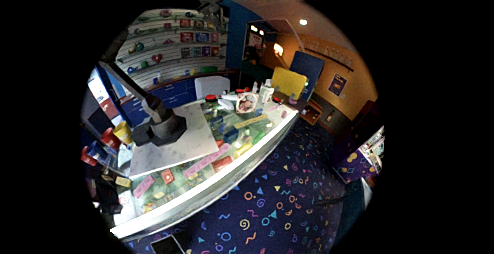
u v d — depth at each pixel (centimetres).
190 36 88.4
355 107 104.5
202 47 122.0
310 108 201.0
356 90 83.5
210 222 70.0
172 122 31.7
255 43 178.3
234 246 51.2
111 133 20.4
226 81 128.8
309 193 91.3
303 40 132.4
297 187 100.5
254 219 74.9
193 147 31.5
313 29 73.7
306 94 97.9
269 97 58.4
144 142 28.7
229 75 176.2
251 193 97.7
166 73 122.2
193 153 29.8
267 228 65.8
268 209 82.8
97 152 13.3
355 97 94.4
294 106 71.9
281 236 55.6
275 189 100.9
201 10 10.6
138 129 27.7
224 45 137.7
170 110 33.4
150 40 58.9
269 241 53.3
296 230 57.1
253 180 109.8
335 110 172.1
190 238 52.2
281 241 50.7
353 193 27.9
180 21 57.5
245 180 109.4
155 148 28.8
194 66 149.8
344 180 86.7
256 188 102.3
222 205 85.7
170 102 133.4
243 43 169.4
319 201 78.5
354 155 66.9
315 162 130.6
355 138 74.5
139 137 26.5
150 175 21.4
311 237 43.1
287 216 73.4
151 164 24.1
